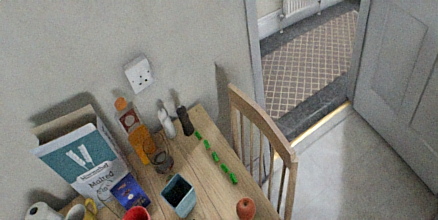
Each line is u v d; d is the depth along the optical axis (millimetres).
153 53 811
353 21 2611
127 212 748
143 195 818
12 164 710
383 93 1714
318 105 2077
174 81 938
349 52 2369
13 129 666
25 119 668
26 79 624
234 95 911
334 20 2611
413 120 1614
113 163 772
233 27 961
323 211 1703
